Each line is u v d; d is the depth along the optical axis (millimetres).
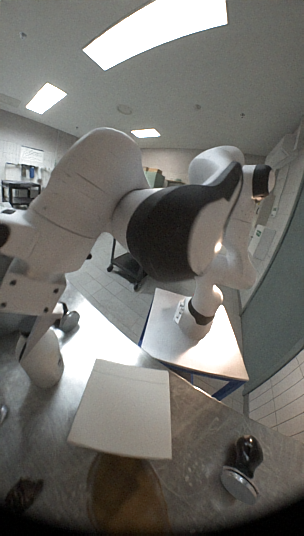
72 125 2774
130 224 114
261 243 1409
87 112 2112
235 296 1763
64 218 111
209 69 909
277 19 373
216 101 1301
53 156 3251
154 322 515
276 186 1635
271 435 121
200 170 245
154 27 625
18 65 981
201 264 95
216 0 386
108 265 2010
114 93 1518
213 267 405
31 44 755
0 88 1338
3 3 376
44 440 104
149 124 2283
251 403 517
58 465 80
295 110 976
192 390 221
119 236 146
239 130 1740
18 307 112
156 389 179
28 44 750
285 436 113
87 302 422
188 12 489
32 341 138
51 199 111
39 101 1738
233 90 1063
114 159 127
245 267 376
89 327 338
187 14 502
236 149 282
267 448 103
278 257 1095
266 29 452
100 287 1529
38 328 140
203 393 214
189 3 436
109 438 105
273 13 354
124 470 90
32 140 2694
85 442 95
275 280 1003
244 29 503
